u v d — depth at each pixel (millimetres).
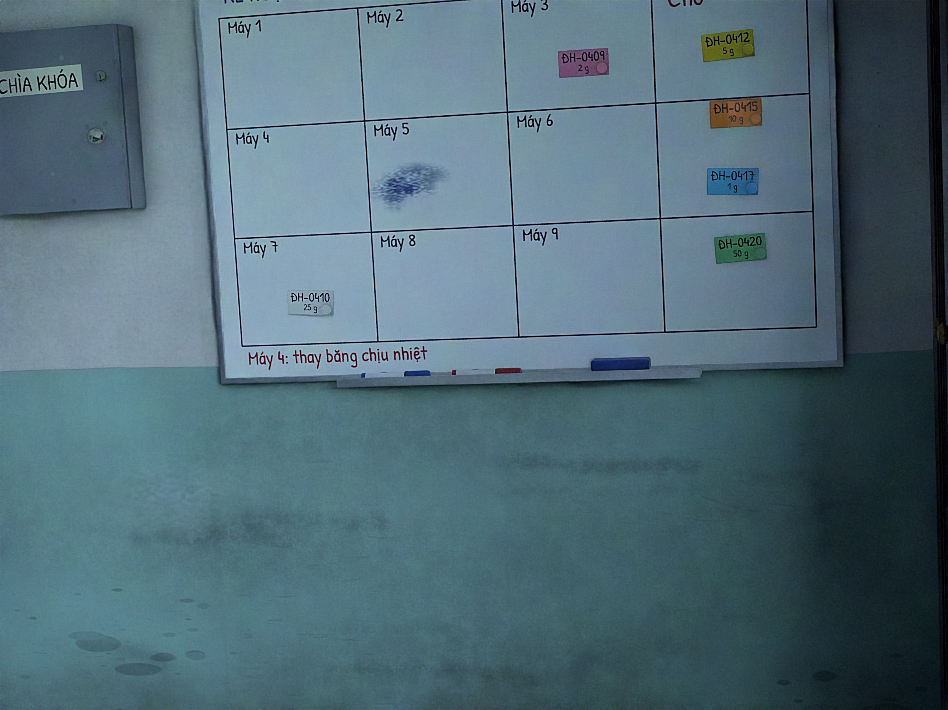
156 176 3149
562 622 3097
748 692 3043
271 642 3220
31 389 3255
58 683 3324
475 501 3102
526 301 3017
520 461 3074
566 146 2967
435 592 3140
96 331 3214
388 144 3032
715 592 3032
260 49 3058
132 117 3102
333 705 3211
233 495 3198
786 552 2996
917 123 2859
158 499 3230
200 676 3260
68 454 3257
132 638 3279
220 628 3238
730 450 2993
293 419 3154
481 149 2999
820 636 3003
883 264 2899
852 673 3000
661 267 2960
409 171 3030
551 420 3053
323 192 3068
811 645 3008
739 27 2881
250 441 3177
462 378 2984
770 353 2941
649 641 3068
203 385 3182
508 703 3139
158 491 3228
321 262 3086
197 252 3151
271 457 3172
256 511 3192
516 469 3078
